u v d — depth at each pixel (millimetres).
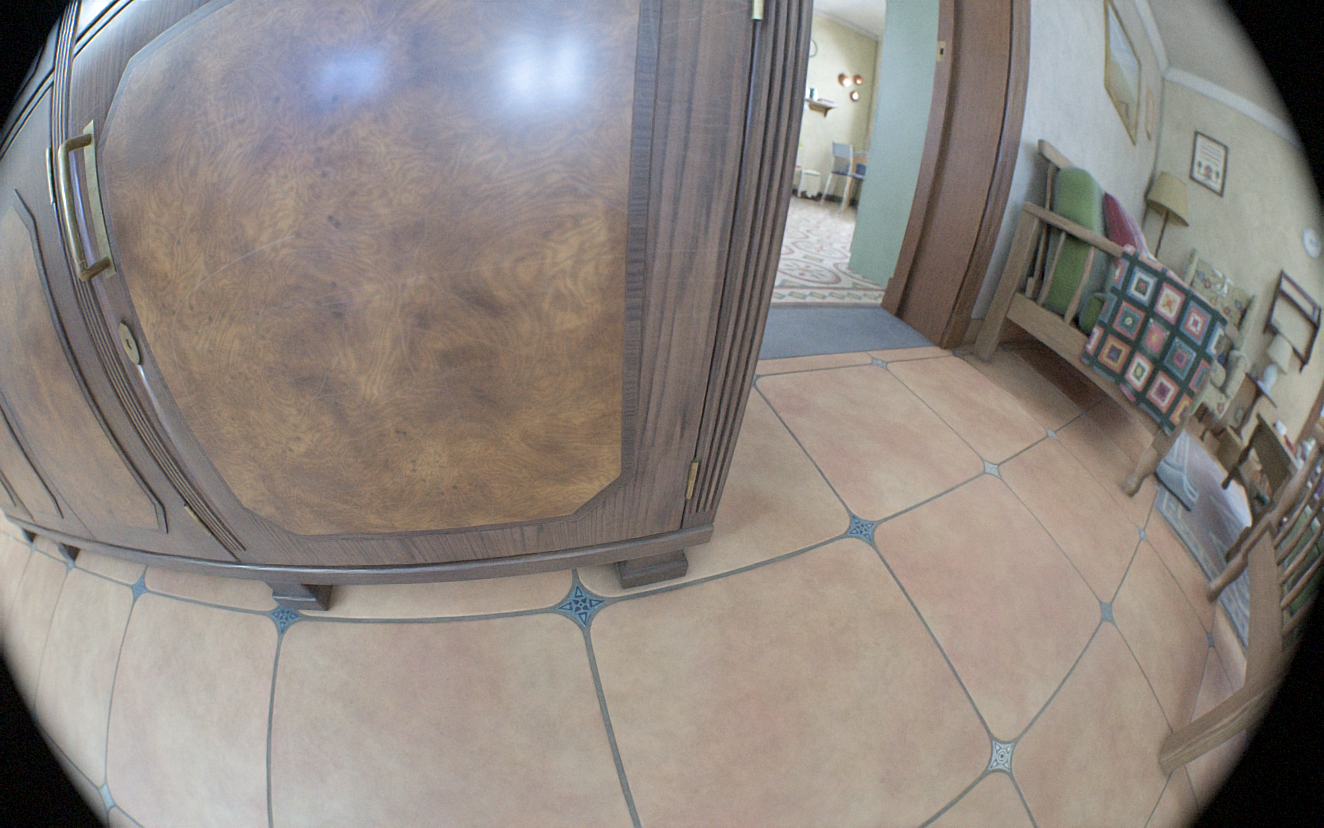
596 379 265
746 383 310
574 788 267
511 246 198
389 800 204
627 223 209
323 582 323
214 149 100
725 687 374
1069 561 450
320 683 292
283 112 111
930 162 1007
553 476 308
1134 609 302
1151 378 474
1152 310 453
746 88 179
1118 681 210
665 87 171
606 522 370
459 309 210
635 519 379
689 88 174
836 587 483
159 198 92
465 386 240
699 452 348
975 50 651
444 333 216
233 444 202
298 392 202
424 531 311
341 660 328
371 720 278
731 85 176
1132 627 275
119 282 98
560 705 347
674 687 375
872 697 344
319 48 99
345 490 259
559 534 364
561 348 244
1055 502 579
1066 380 1096
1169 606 252
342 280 177
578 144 176
